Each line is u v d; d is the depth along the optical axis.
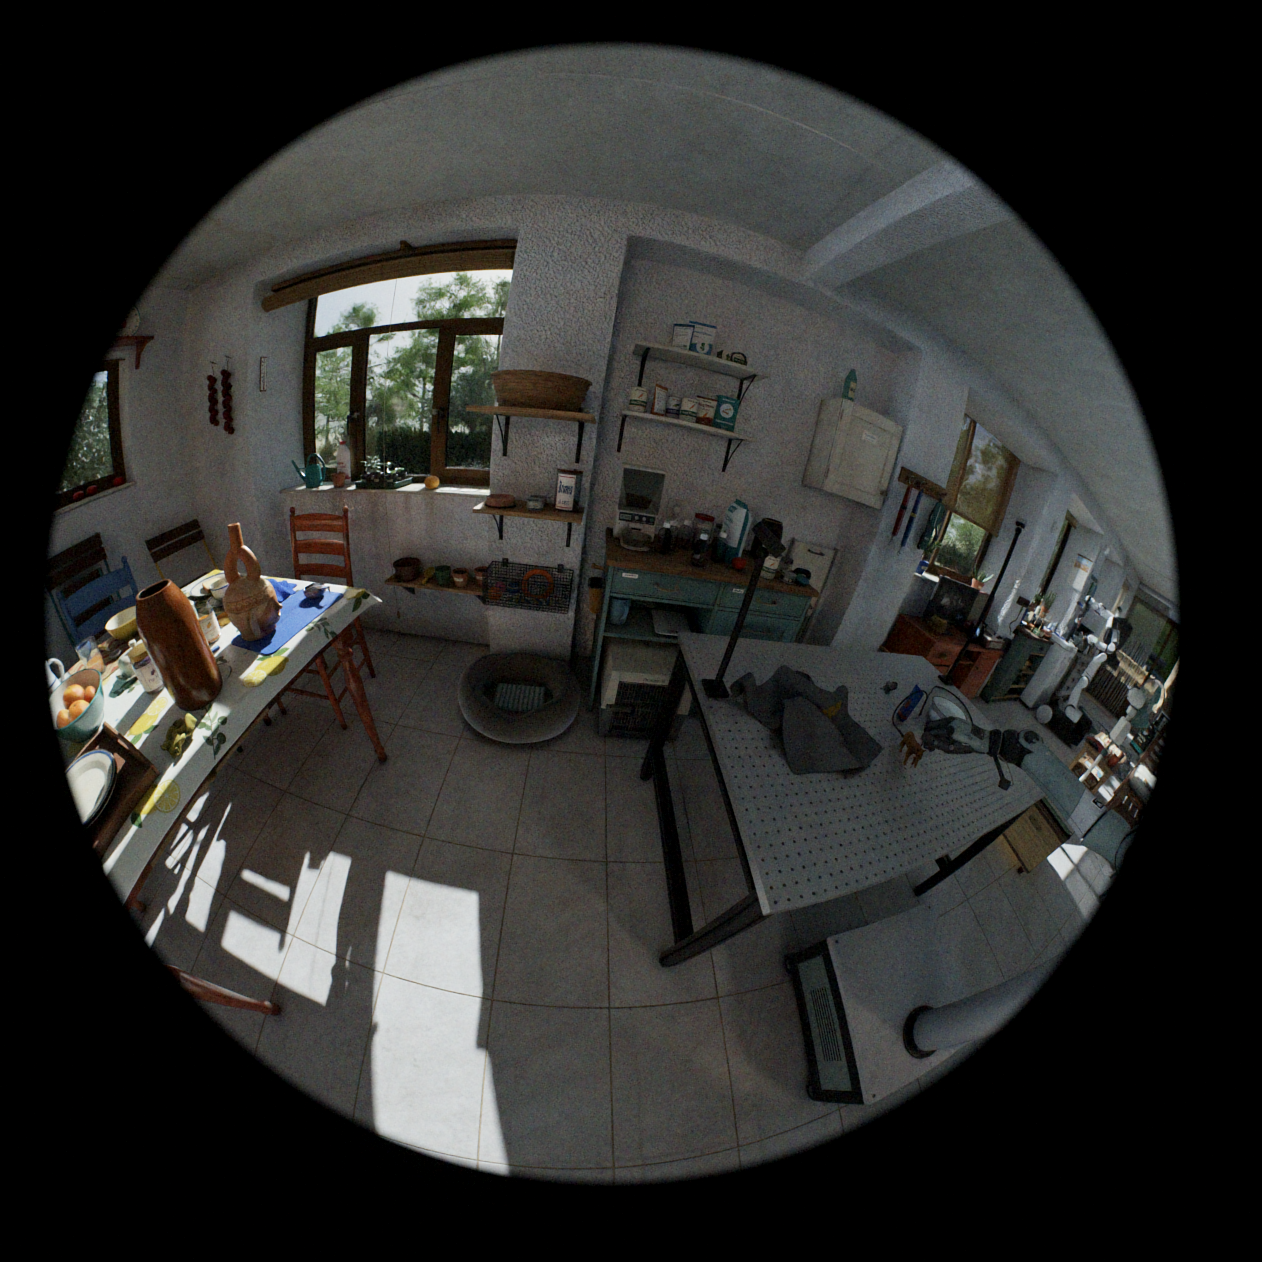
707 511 1.725
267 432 1.280
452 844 0.997
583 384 1.034
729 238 0.900
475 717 1.393
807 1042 0.434
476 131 0.402
